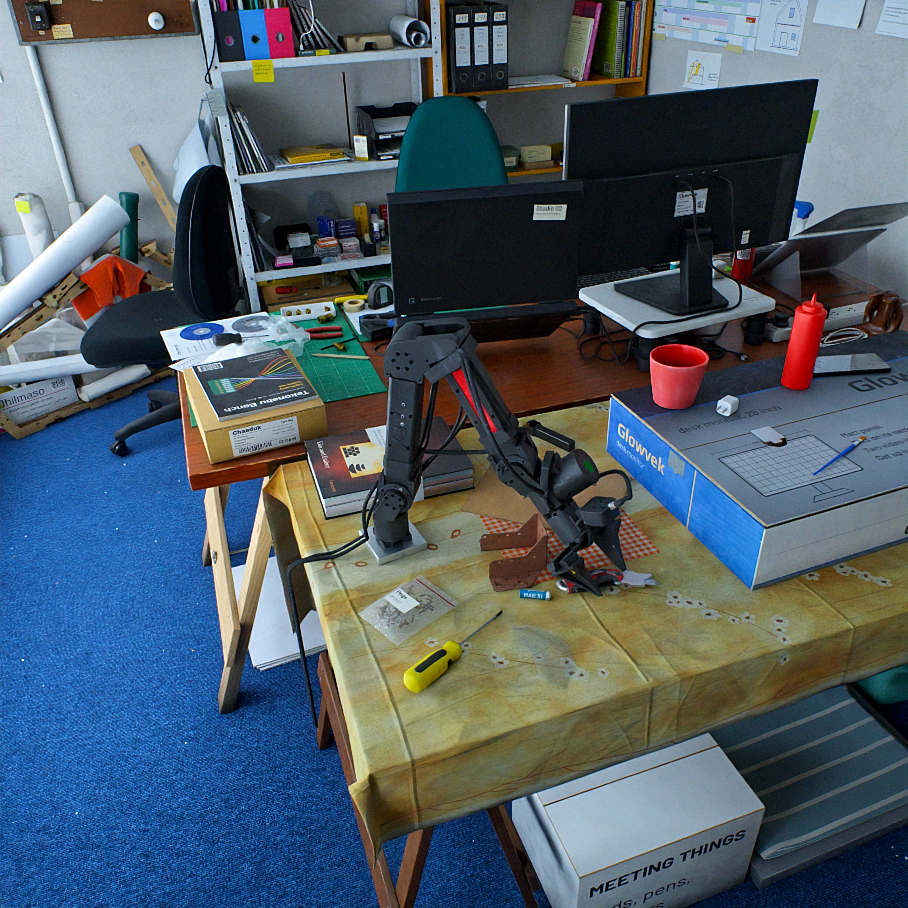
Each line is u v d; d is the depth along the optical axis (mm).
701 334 2144
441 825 1800
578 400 1861
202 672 2200
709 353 2046
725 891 1658
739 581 1341
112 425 3360
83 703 2121
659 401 1561
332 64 3469
